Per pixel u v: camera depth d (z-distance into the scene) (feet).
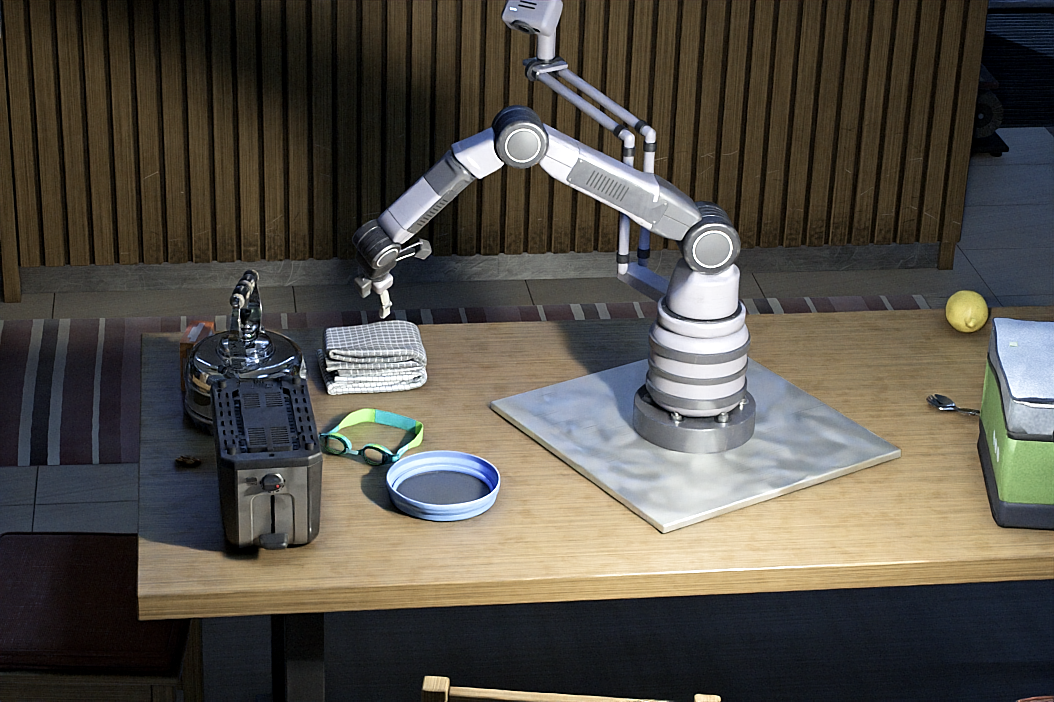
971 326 14.361
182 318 20.186
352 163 20.231
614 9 19.927
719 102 20.464
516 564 11.957
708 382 12.825
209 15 19.554
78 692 12.884
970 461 13.058
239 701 15.165
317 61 19.796
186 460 12.774
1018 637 16.089
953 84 20.618
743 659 15.752
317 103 19.957
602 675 15.537
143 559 11.903
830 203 21.018
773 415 13.373
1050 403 12.082
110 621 13.034
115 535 13.894
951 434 13.336
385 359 13.529
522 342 14.241
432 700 10.595
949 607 16.406
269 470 11.734
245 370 12.925
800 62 20.348
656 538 12.224
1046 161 24.068
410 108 20.111
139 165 20.011
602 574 11.896
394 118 20.102
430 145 20.299
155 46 19.611
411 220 12.358
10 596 13.216
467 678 15.465
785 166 20.806
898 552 12.165
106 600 13.229
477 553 12.043
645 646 15.862
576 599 11.930
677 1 19.970
